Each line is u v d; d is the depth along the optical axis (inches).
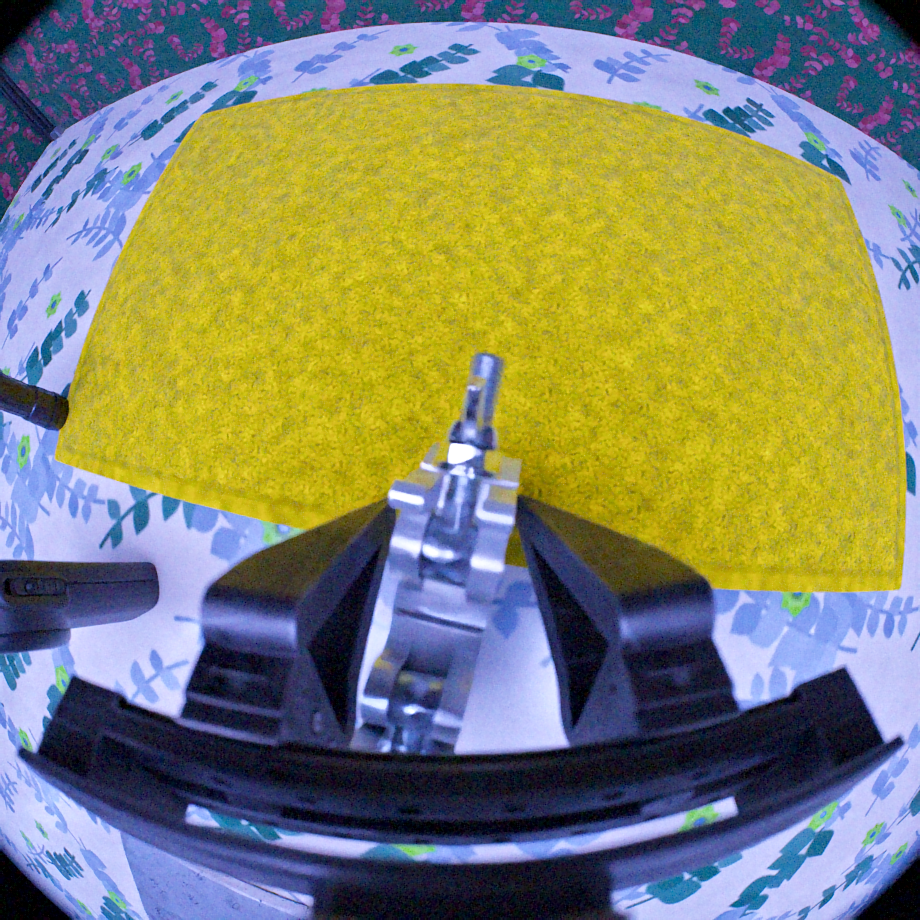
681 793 2.15
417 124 10.31
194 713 2.17
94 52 9.58
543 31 11.46
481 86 10.55
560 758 2.20
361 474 8.55
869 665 6.93
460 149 9.98
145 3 8.04
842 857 5.42
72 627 6.29
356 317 9.18
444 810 1.97
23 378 10.20
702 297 8.79
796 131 10.05
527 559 5.23
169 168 11.05
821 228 9.02
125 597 7.28
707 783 2.49
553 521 4.47
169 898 6.10
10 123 10.19
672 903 6.09
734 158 9.59
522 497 5.46
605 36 11.31
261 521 8.66
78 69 10.17
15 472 9.54
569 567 3.73
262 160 10.53
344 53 11.80
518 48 11.20
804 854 5.82
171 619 8.38
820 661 7.18
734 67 10.67
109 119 13.21
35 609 4.65
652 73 10.71
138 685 8.10
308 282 9.46
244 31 11.54
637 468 8.21
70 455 9.22
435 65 11.17
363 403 8.81
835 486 7.77
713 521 7.91
